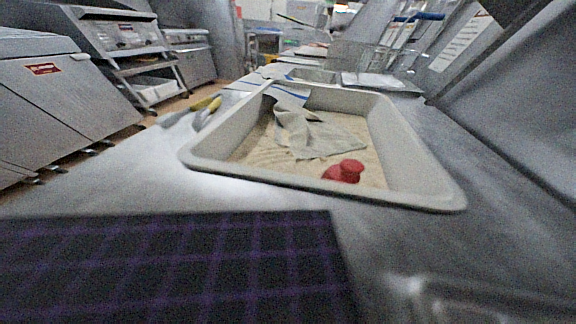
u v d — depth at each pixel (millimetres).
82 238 149
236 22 2117
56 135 990
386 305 134
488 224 204
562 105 281
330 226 180
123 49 1372
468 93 460
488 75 421
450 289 138
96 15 1202
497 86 392
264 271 141
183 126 314
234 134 379
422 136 372
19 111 838
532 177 290
